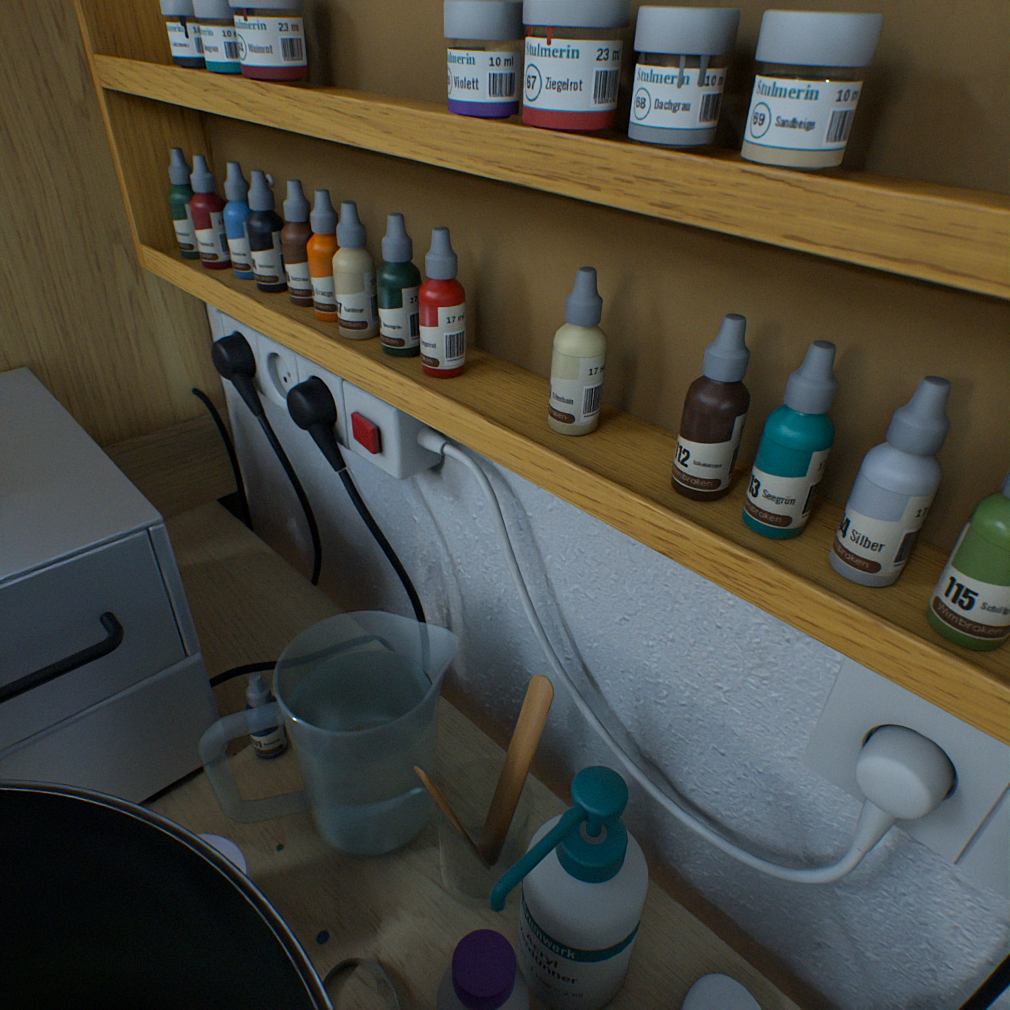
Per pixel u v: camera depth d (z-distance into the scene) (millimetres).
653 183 239
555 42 267
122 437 723
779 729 400
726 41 243
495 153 282
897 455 246
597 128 284
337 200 491
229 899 255
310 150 491
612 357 374
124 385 703
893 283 266
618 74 282
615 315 362
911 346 270
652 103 255
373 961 437
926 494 246
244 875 249
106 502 429
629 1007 421
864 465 255
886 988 418
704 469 302
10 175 572
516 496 487
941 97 235
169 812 513
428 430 499
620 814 343
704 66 245
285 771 542
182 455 777
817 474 275
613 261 350
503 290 411
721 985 407
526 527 493
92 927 301
